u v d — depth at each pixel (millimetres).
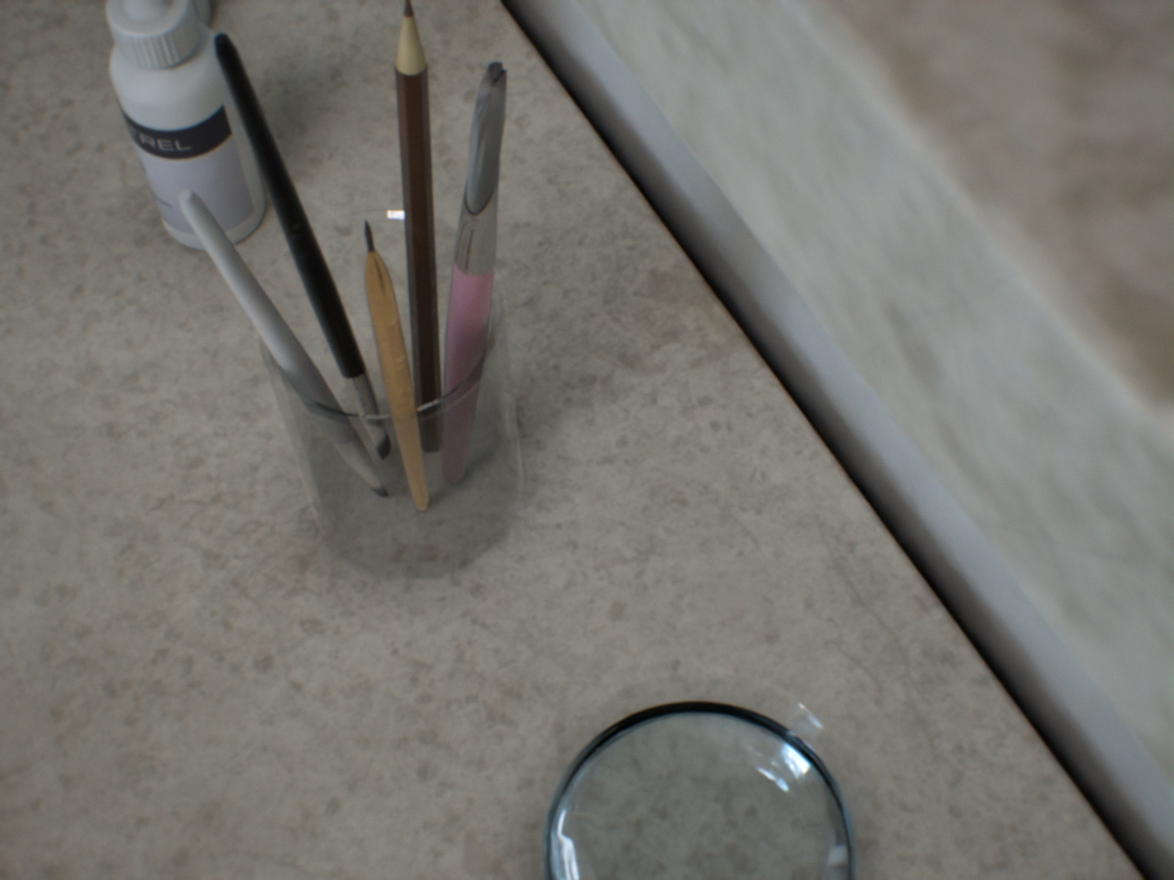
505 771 527
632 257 609
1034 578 86
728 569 555
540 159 628
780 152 90
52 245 616
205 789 527
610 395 584
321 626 550
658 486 569
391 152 631
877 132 80
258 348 595
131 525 567
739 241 600
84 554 563
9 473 576
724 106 93
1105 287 74
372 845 518
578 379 587
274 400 586
